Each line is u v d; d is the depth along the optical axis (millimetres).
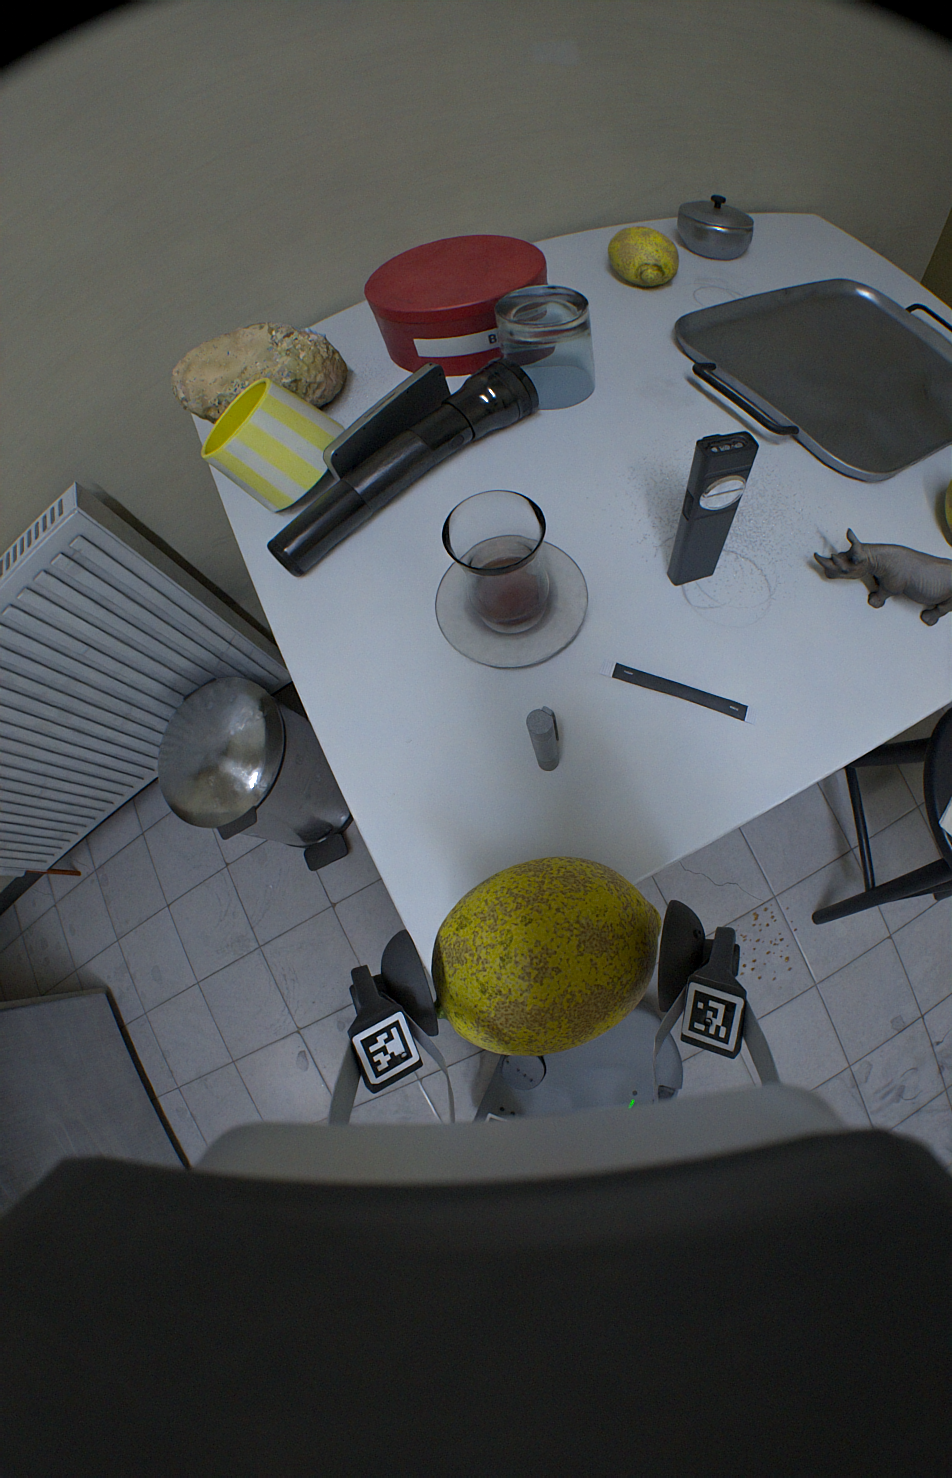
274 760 815
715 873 1067
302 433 345
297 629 409
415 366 407
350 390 426
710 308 362
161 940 1222
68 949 1268
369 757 393
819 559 331
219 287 346
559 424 393
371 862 1160
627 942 200
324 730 399
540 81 175
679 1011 169
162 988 1215
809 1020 1021
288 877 1183
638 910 209
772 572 362
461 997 199
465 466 401
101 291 270
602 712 373
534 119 234
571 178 331
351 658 400
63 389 352
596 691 374
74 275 231
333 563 409
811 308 366
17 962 1299
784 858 1049
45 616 548
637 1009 917
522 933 193
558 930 193
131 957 1233
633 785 367
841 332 360
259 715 809
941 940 987
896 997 995
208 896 1209
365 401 422
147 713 862
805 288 354
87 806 1002
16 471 404
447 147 260
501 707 382
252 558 422
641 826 365
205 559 745
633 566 377
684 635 369
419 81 158
